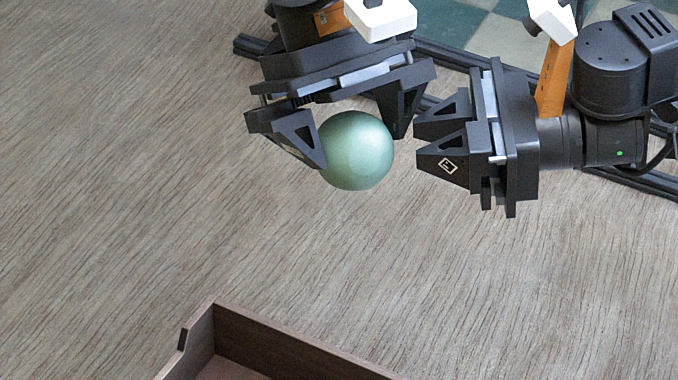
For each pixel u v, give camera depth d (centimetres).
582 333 141.8
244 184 153.2
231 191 152.2
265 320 120.7
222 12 176.9
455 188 156.4
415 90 104.4
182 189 151.6
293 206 151.4
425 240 149.6
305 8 98.3
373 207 152.6
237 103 163.6
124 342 134.6
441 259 147.7
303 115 100.6
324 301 141.4
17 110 158.5
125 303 138.4
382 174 103.5
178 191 151.3
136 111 160.6
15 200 147.6
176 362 118.9
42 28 170.4
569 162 105.9
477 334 140.2
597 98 102.6
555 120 104.9
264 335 121.2
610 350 140.5
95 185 150.6
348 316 140.2
